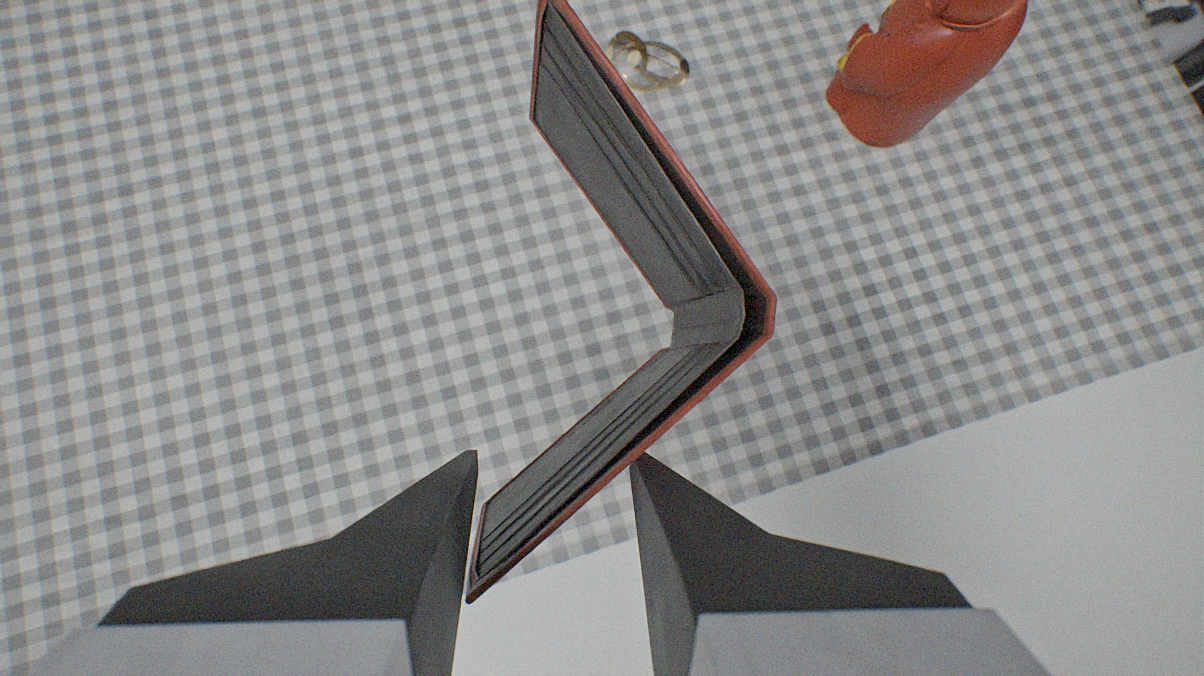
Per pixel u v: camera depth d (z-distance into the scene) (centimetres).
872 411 28.8
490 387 28.5
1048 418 29.1
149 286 29.1
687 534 8.8
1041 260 30.8
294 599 7.1
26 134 30.6
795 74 32.7
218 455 27.5
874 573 7.7
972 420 28.9
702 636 6.6
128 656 6.1
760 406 28.7
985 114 32.5
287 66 31.9
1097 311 30.3
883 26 27.1
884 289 30.2
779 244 30.5
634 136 12.0
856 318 29.8
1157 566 27.7
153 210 29.9
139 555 26.5
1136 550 27.9
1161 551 27.9
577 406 28.5
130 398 27.9
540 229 30.3
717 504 10.0
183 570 26.4
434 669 8.2
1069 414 29.2
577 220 30.5
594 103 12.8
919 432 28.7
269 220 30.0
